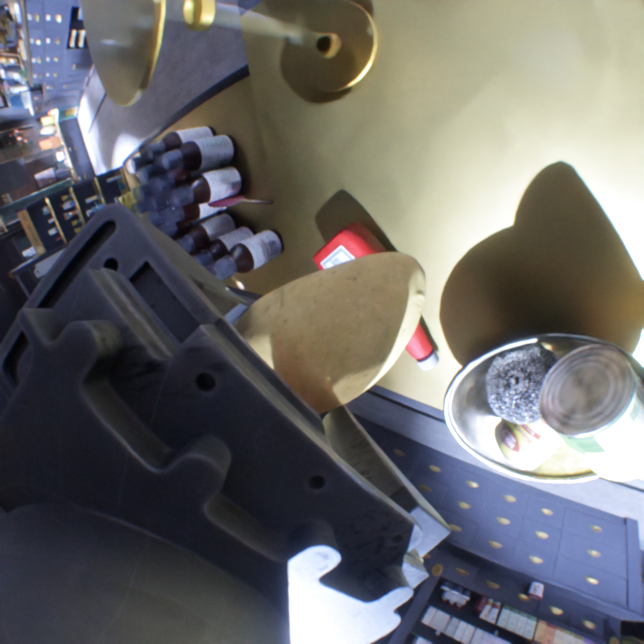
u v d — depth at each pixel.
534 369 0.187
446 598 1.414
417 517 0.057
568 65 0.101
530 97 0.132
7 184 2.863
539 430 0.210
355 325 0.093
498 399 0.213
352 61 0.185
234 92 0.390
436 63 0.156
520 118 0.148
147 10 0.056
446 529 0.059
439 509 1.784
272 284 0.673
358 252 0.278
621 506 1.188
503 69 0.130
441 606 1.440
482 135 0.176
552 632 0.911
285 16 0.182
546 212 0.179
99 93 2.279
